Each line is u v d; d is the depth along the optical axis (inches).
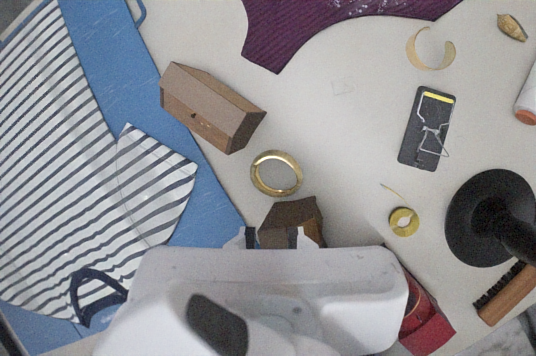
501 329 18.44
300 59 16.99
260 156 15.96
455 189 16.48
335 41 16.94
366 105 16.79
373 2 16.27
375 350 6.63
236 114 12.60
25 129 17.00
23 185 16.91
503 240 13.27
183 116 13.73
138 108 16.87
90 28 17.15
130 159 16.61
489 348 18.42
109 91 16.97
